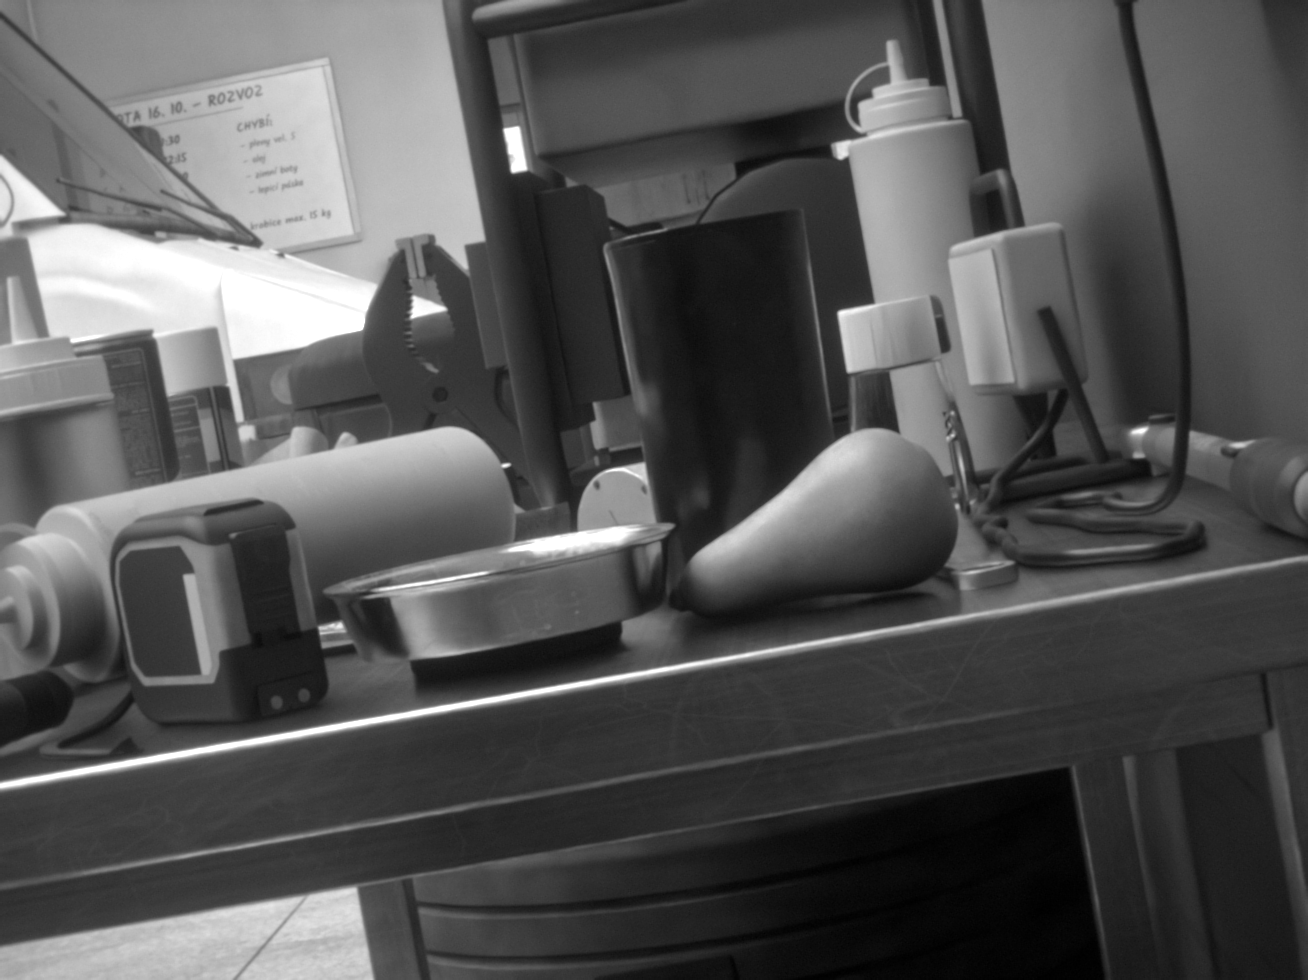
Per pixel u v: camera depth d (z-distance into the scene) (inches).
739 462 45.76
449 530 48.31
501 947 92.86
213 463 69.72
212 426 69.76
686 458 45.86
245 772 38.88
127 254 216.54
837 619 40.51
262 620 41.30
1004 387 58.34
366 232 352.28
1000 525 49.80
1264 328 53.82
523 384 66.59
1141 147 66.89
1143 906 82.40
